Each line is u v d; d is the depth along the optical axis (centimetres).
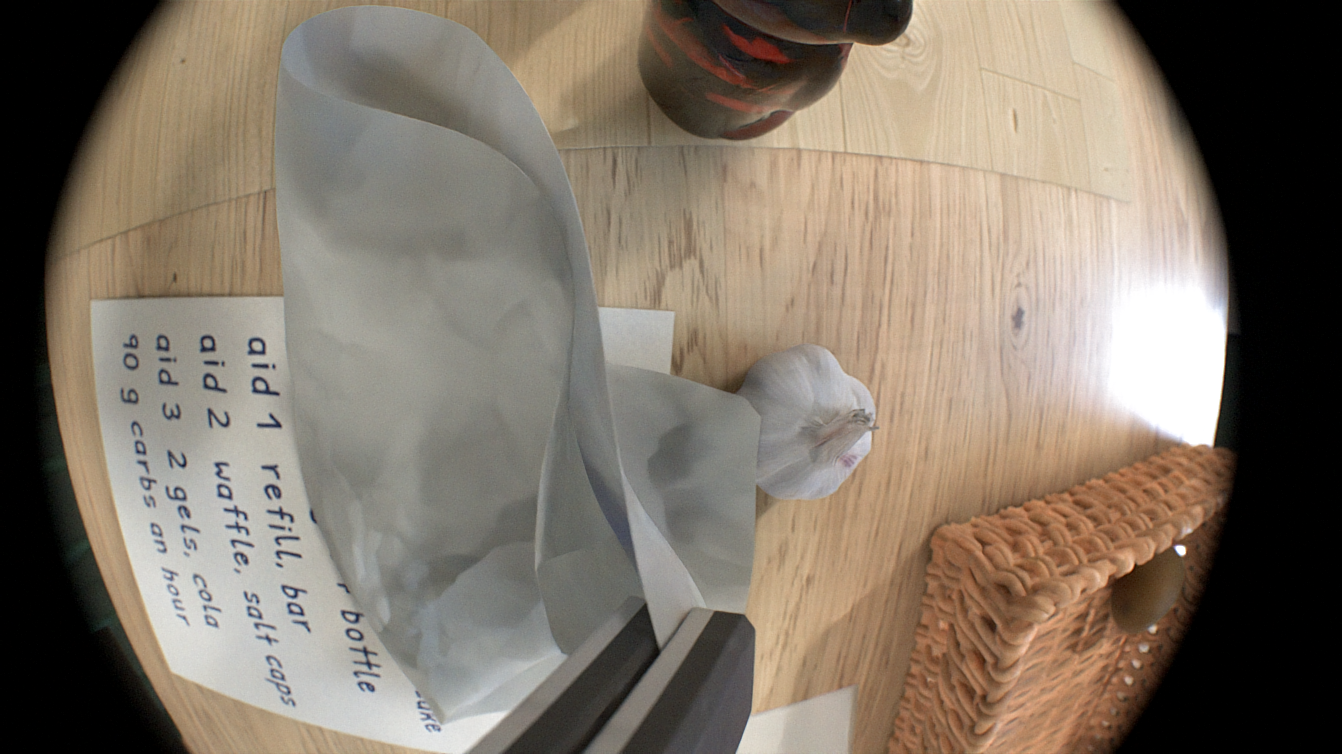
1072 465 21.7
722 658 6.1
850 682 23.0
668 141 17.8
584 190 18.0
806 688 22.8
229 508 19.1
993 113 18.1
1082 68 17.8
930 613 21.4
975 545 18.6
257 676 20.9
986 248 19.3
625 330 18.9
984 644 15.5
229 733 22.0
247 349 18.0
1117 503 17.9
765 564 21.2
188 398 18.1
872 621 22.3
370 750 22.3
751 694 7.2
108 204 16.0
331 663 20.9
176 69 15.2
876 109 17.9
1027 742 25.8
